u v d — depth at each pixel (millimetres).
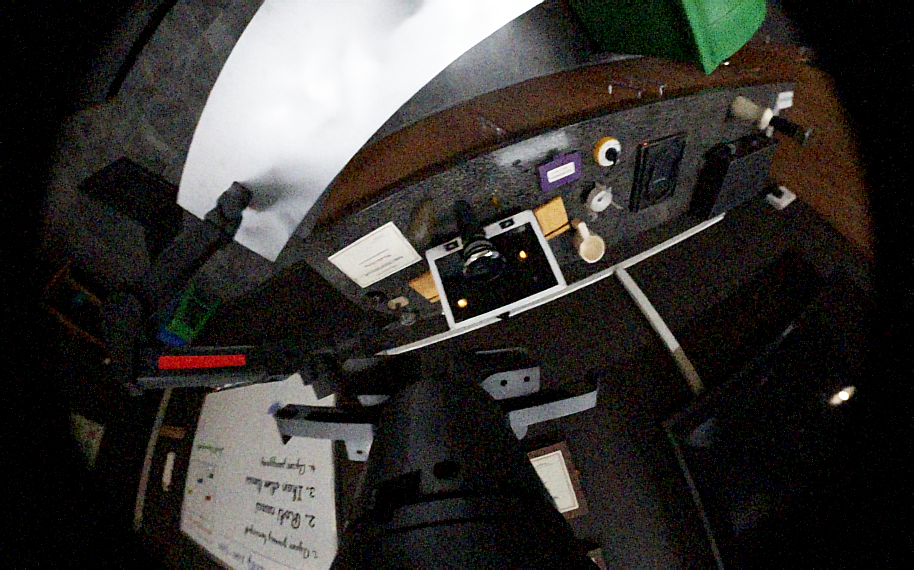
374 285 685
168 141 758
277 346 313
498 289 505
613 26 616
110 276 1108
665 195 583
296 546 397
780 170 521
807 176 390
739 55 451
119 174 613
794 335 266
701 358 437
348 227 529
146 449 1079
